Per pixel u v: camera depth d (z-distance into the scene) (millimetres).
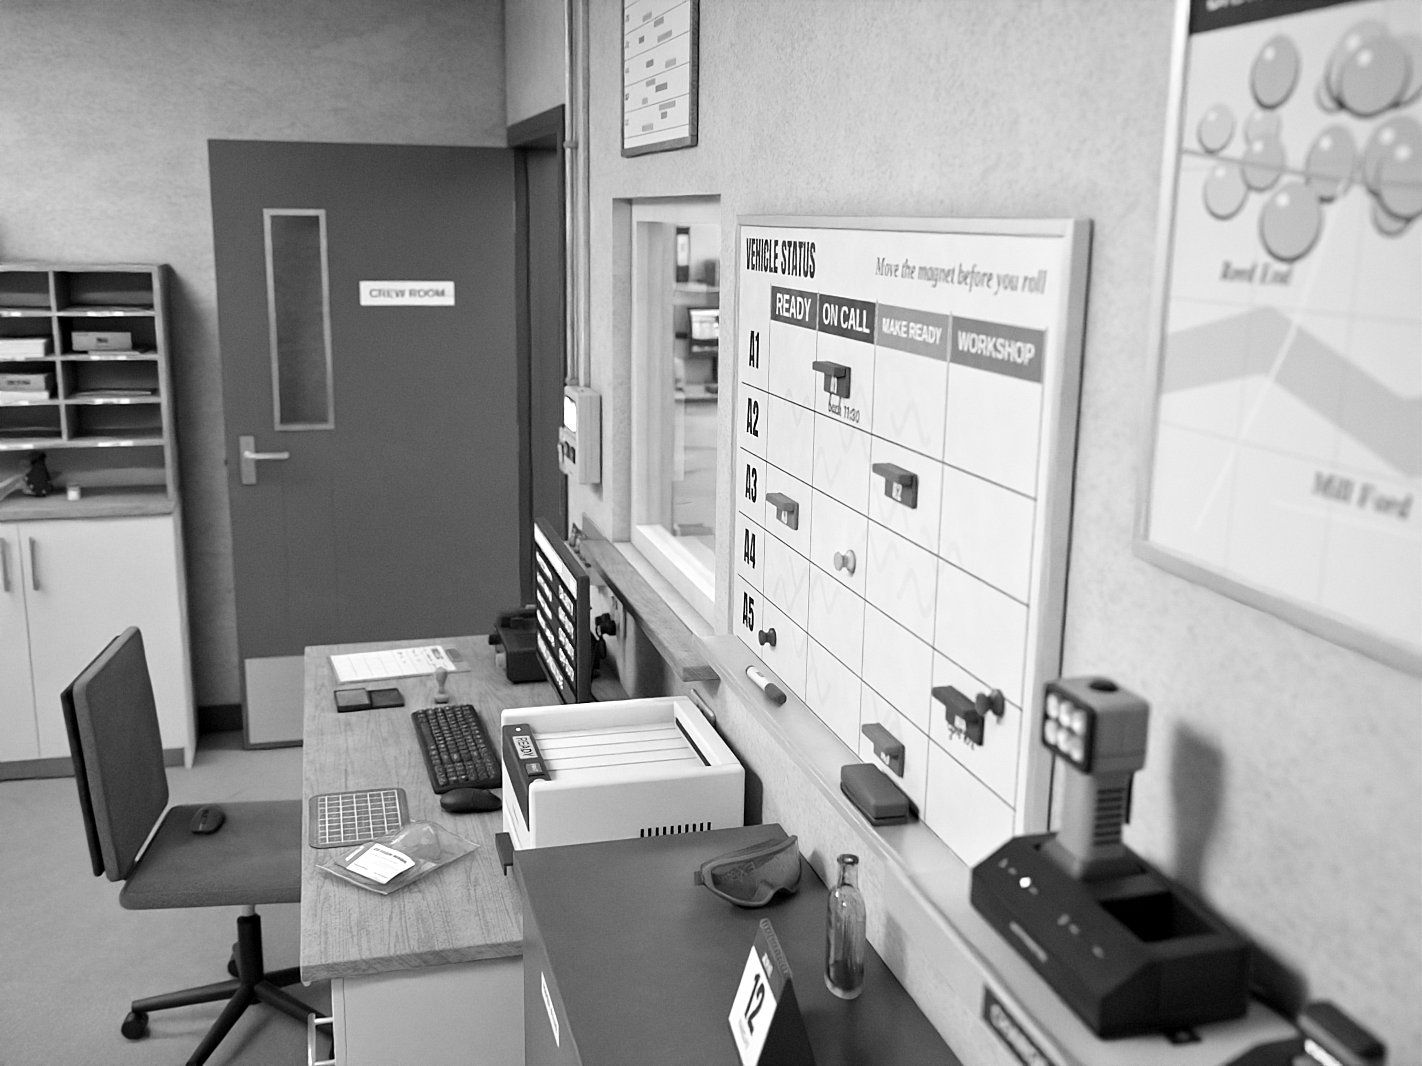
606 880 1972
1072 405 1253
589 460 3412
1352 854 944
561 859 2034
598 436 3405
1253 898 1049
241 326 4506
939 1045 1591
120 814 2870
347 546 4747
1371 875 928
